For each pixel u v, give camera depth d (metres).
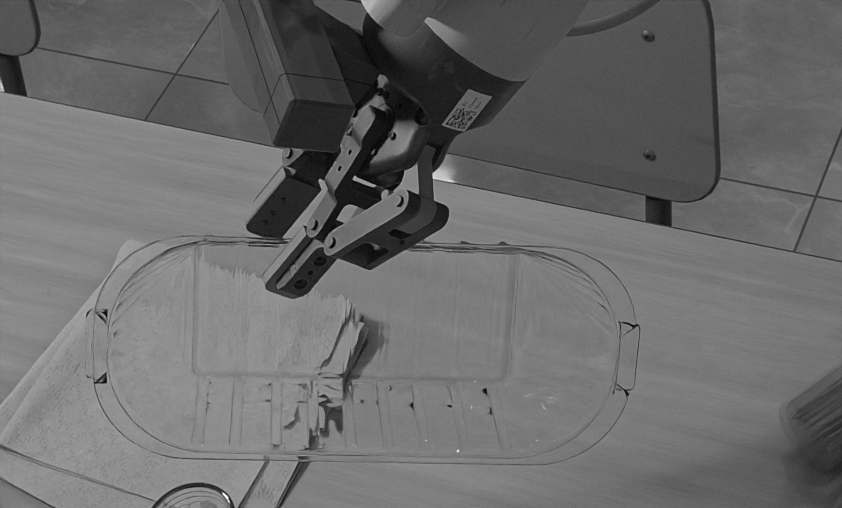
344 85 0.866
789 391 1.112
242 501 1.117
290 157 0.983
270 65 0.868
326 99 0.854
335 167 0.942
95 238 1.278
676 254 1.190
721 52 2.370
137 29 2.572
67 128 1.350
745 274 1.171
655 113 1.335
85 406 1.177
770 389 1.115
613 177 1.380
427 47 0.895
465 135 1.418
